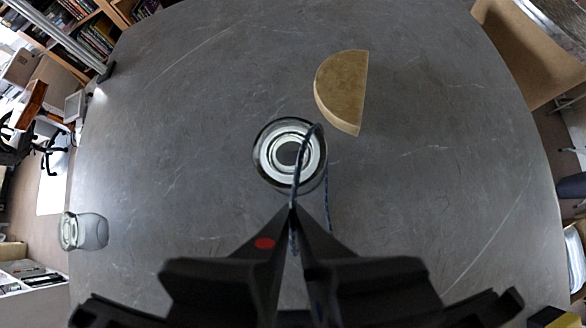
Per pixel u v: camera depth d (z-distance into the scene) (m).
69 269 0.231
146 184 0.266
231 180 0.258
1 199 1.349
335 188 0.246
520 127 0.244
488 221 0.213
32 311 0.541
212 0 0.387
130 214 0.255
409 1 0.341
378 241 0.225
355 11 0.331
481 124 0.252
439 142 0.250
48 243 1.090
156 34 0.375
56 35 0.198
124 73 0.349
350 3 0.340
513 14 0.333
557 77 0.325
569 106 0.932
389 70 0.286
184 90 0.306
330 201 0.242
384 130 0.260
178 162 0.271
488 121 0.252
